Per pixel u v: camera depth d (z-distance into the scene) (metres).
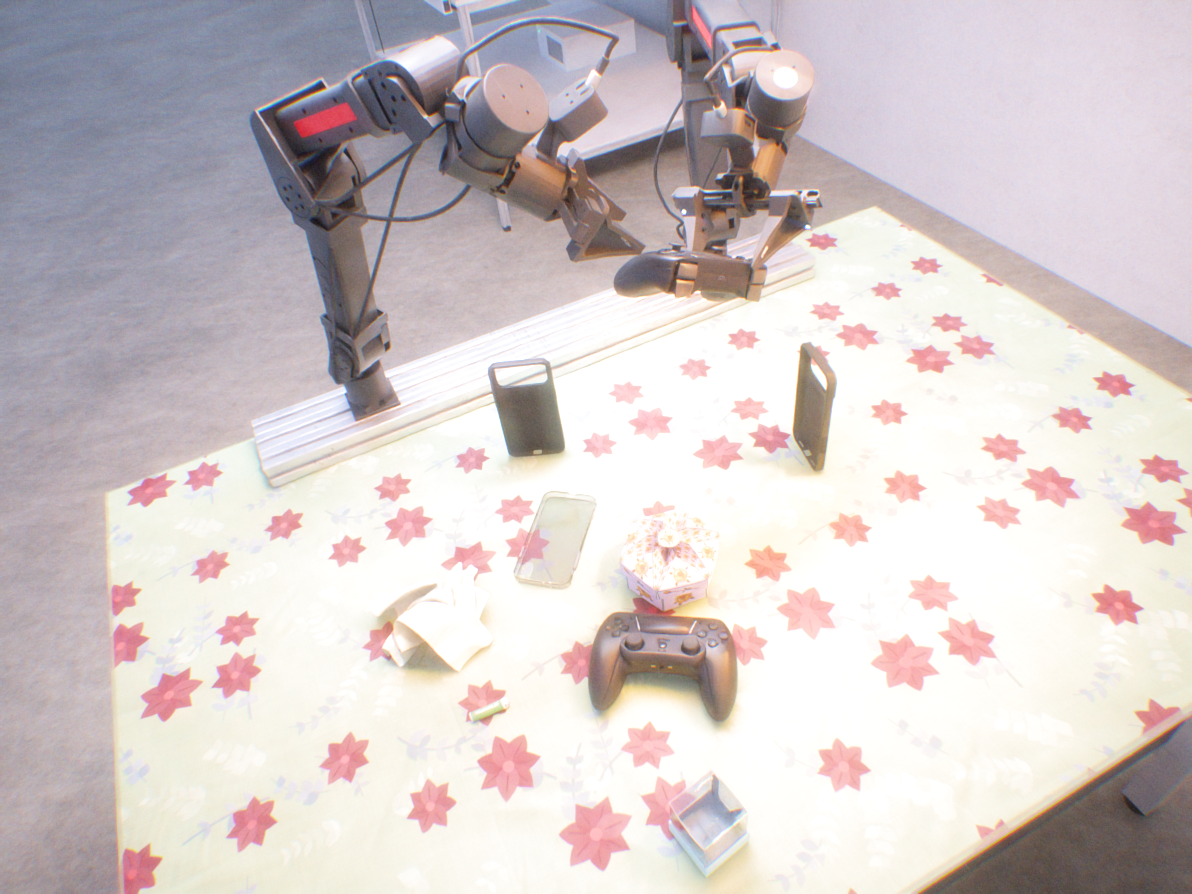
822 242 1.456
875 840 0.735
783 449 1.099
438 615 0.892
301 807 0.813
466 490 1.106
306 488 1.141
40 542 2.196
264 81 4.706
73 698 1.829
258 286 3.045
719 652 0.836
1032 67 2.373
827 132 3.301
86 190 3.857
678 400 1.192
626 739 0.829
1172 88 2.048
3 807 1.658
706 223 0.914
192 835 0.804
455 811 0.794
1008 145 2.553
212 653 0.958
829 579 0.942
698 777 0.793
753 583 0.949
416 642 0.899
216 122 4.315
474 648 0.911
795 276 1.360
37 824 1.624
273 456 1.143
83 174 4.001
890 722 0.812
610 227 0.750
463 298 2.838
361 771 0.834
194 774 0.850
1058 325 1.224
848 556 0.962
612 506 1.057
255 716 0.892
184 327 2.895
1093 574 0.909
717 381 1.213
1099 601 0.884
